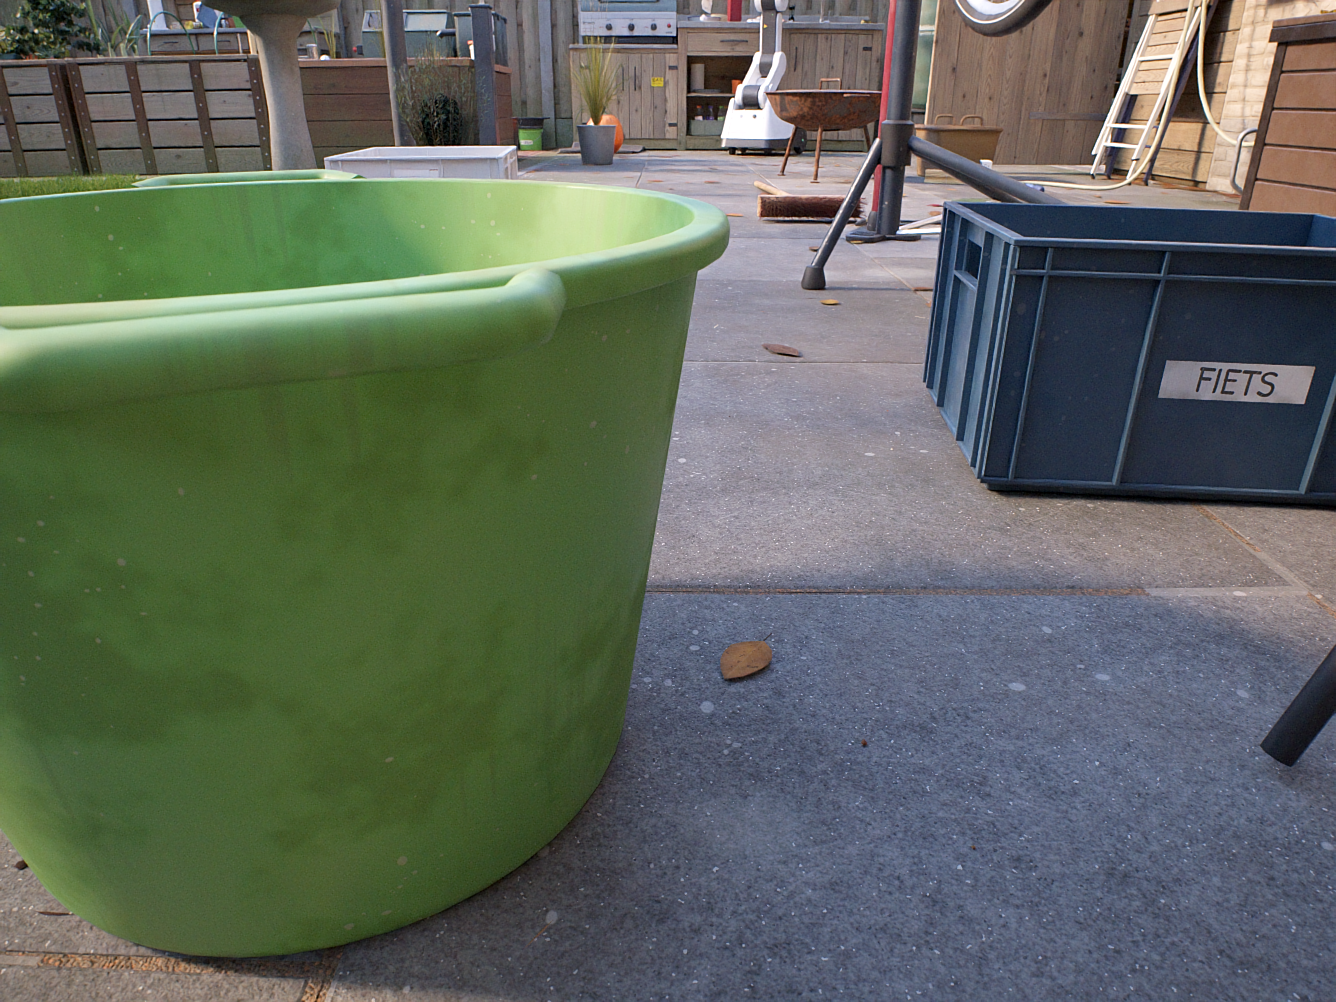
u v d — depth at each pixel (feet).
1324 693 1.377
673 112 22.084
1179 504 2.457
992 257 2.498
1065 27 14.926
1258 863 1.272
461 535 0.888
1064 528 2.312
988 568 2.110
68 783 0.921
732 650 1.771
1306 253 2.133
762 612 1.924
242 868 1.001
